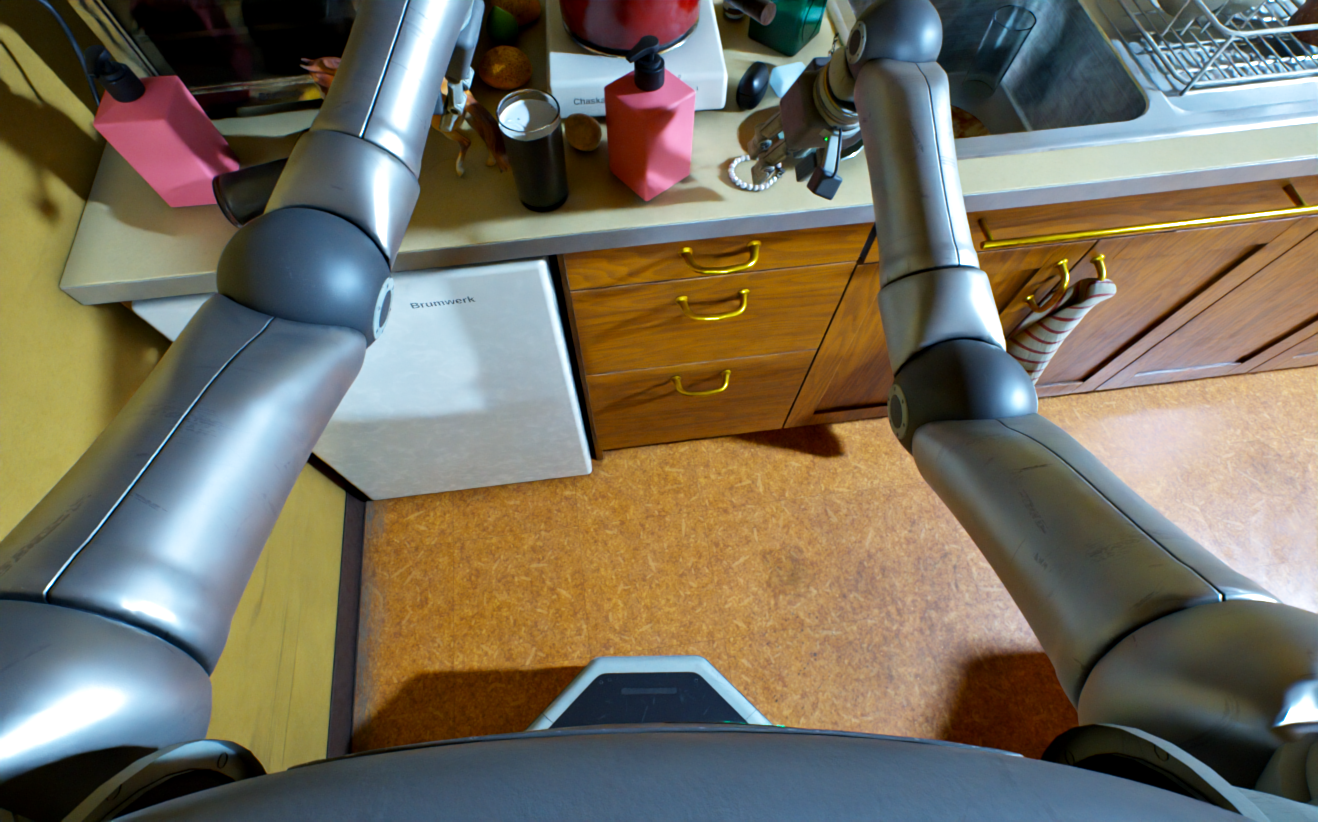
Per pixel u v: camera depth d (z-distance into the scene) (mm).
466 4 470
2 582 218
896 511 1565
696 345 1146
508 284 873
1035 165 838
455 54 577
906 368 459
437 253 793
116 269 773
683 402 1349
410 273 840
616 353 1136
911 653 1423
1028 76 1100
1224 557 1512
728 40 952
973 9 1073
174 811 124
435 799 119
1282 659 210
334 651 1340
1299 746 195
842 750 129
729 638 1440
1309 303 1321
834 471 1611
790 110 630
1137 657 238
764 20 674
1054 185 827
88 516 241
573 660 1422
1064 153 847
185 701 230
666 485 1598
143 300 823
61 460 740
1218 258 1120
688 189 823
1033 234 975
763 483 1599
